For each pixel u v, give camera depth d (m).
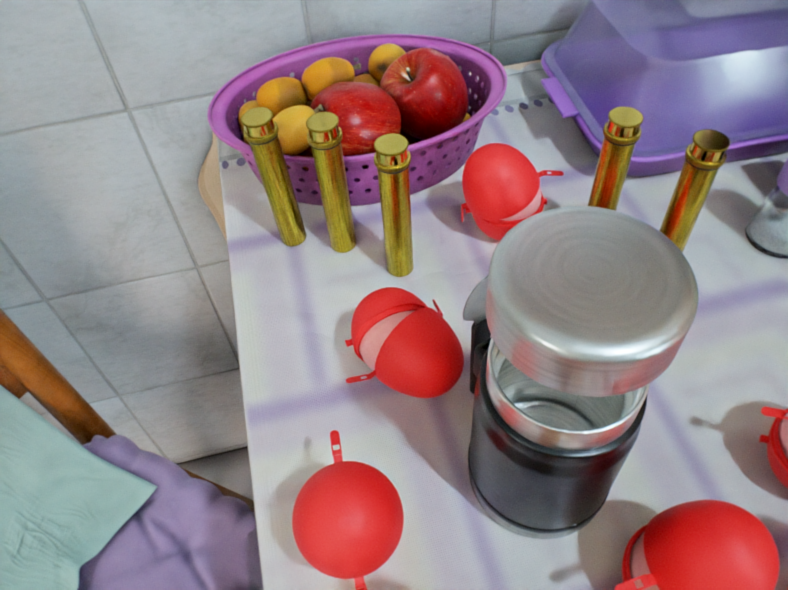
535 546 0.374
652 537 0.317
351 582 0.367
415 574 0.368
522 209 0.490
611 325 0.235
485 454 0.336
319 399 0.447
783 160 0.580
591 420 0.392
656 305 0.239
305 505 0.321
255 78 0.599
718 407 0.425
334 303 0.502
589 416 0.391
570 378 0.241
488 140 0.623
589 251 0.258
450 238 0.540
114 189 0.735
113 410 1.053
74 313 0.867
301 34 0.652
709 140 0.408
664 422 0.420
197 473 1.218
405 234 0.479
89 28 0.597
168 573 0.623
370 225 0.556
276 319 0.495
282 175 0.487
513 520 0.364
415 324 0.409
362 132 0.507
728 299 0.482
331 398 0.447
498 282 0.253
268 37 0.646
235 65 0.659
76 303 0.854
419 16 0.668
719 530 0.294
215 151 0.704
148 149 0.708
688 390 0.434
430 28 0.681
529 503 0.337
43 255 0.781
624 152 0.440
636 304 0.240
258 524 0.392
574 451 0.292
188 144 0.715
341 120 0.503
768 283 0.490
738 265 0.503
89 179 0.717
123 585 0.616
